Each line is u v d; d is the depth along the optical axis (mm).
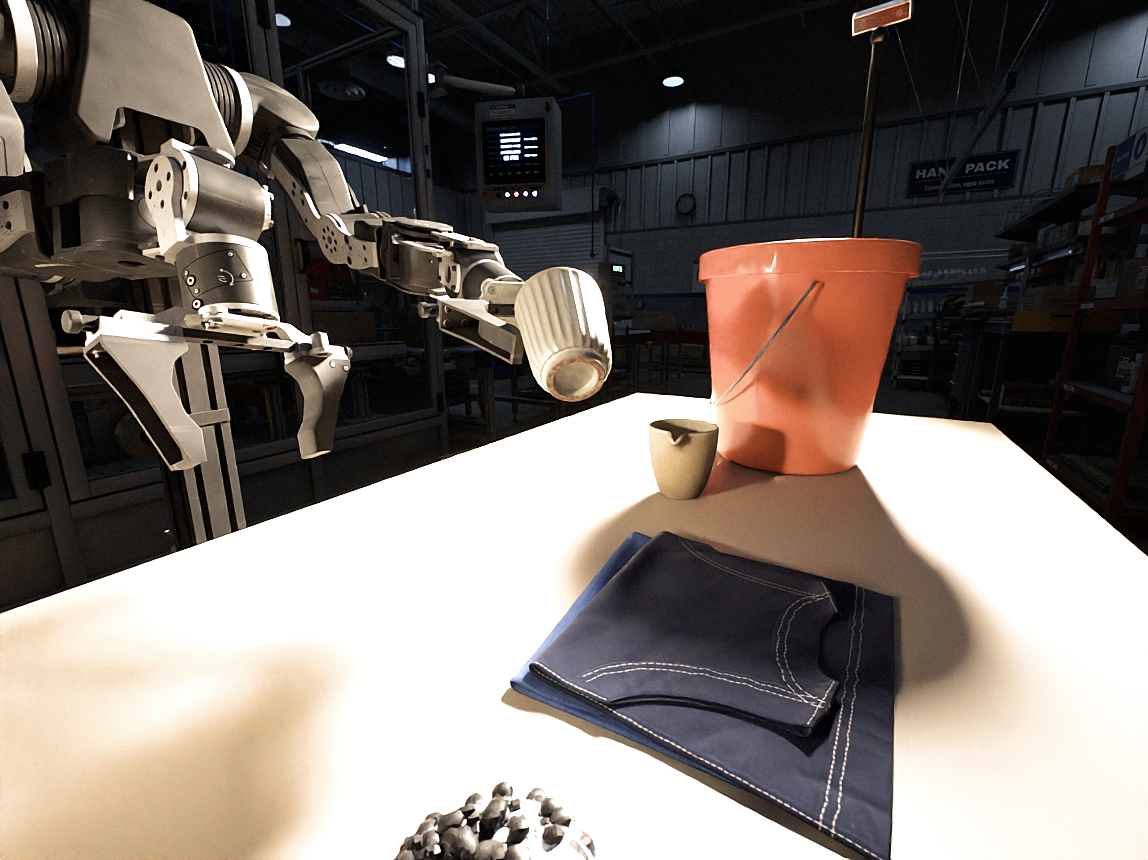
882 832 186
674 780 212
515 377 4178
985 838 188
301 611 332
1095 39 5786
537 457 690
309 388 395
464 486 573
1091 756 223
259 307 345
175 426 295
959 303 5302
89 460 1877
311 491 2120
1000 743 230
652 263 8979
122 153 355
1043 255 4013
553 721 242
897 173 6996
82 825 193
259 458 1914
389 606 338
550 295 363
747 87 7655
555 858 152
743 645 285
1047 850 184
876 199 7174
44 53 457
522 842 158
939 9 6431
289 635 307
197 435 304
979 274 5841
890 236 7151
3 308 1290
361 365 2442
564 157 9437
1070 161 6127
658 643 287
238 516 665
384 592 355
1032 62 6105
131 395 299
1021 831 191
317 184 634
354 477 2299
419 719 244
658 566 373
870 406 606
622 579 345
